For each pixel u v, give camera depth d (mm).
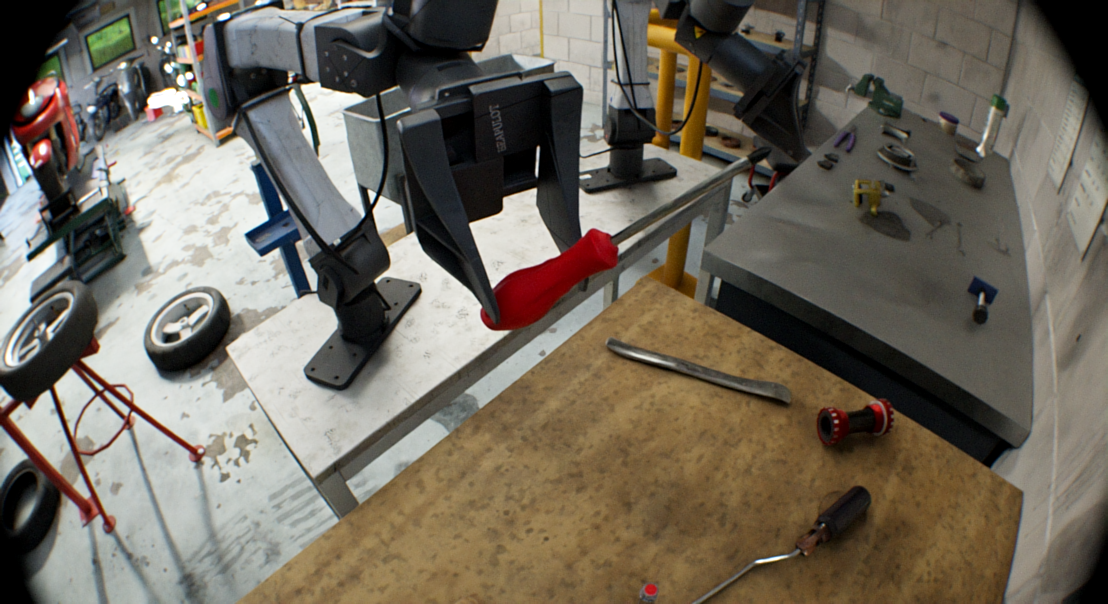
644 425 571
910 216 929
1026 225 907
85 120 5933
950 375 601
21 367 838
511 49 4935
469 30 288
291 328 663
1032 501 415
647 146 1057
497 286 310
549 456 545
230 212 2850
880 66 2217
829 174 1048
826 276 765
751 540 463
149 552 1232
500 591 436
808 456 529
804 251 815
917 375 636
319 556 453
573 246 286
